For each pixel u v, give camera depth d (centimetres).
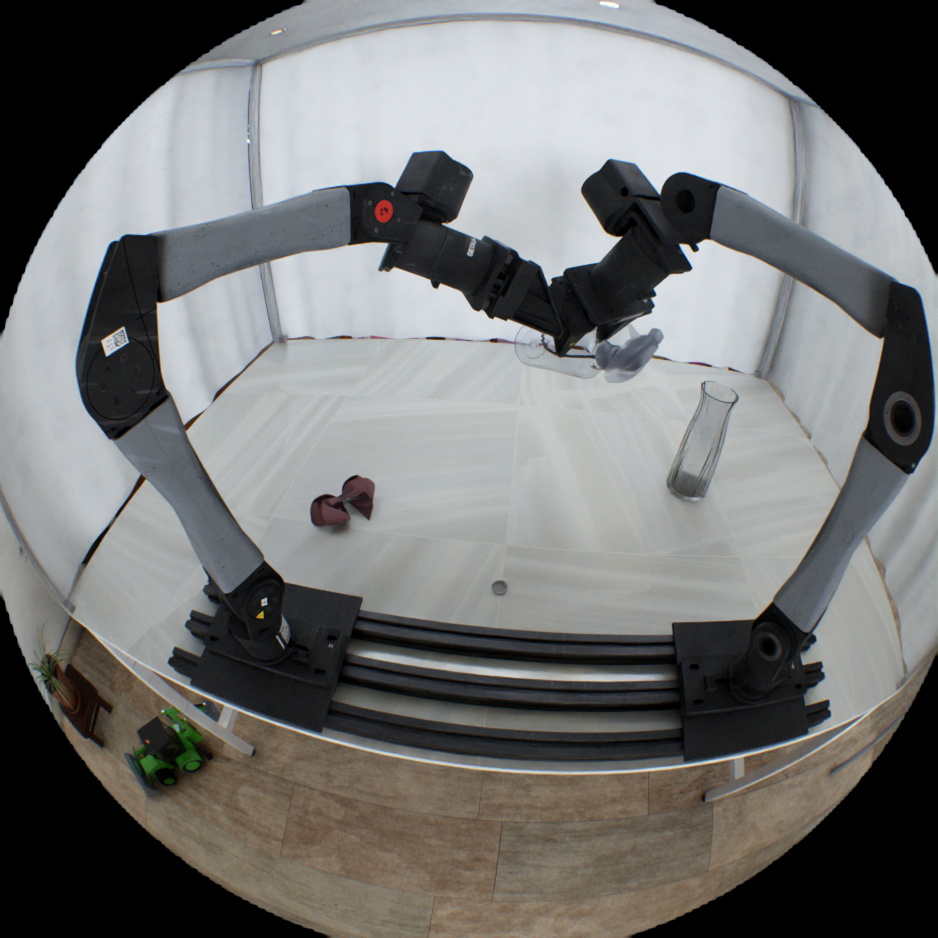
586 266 45.5
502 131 83.4
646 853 79.1
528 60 68.4
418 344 118.6
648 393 99.9
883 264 49.2
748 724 36.9
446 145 86.5
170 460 26.1
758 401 100.2
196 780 89.1
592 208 39.9
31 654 72.0
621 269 39.7
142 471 24.4
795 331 95.3
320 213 28.4
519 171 89.6
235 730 108.6
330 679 42.8
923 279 34.2
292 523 67.1
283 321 122.5
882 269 50.2
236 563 34.7
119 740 88.4
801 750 56.8
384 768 106.2
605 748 38.1
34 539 40.6
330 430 87.0
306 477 75.8
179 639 48.2
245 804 87.6
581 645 49.0
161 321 74.9
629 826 88.4
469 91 75.5
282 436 85.5
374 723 41.0
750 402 99.4
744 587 56.7
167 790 80.7
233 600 35.9
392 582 59.2
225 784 91.5
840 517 25.6
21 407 36.9
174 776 83.6
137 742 91.8
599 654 47.4
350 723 40.2
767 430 89.6
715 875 62.2
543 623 54.3
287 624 46.0
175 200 66.1
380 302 116.4
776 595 33.6
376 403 94.7
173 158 58.4
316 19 89.7
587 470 77.9
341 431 86.7
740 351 110.3
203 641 44.2
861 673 40.1
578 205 93.5
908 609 42.7
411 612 55.5
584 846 84.8
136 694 108.1
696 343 111.7
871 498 22.4
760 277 94.6
